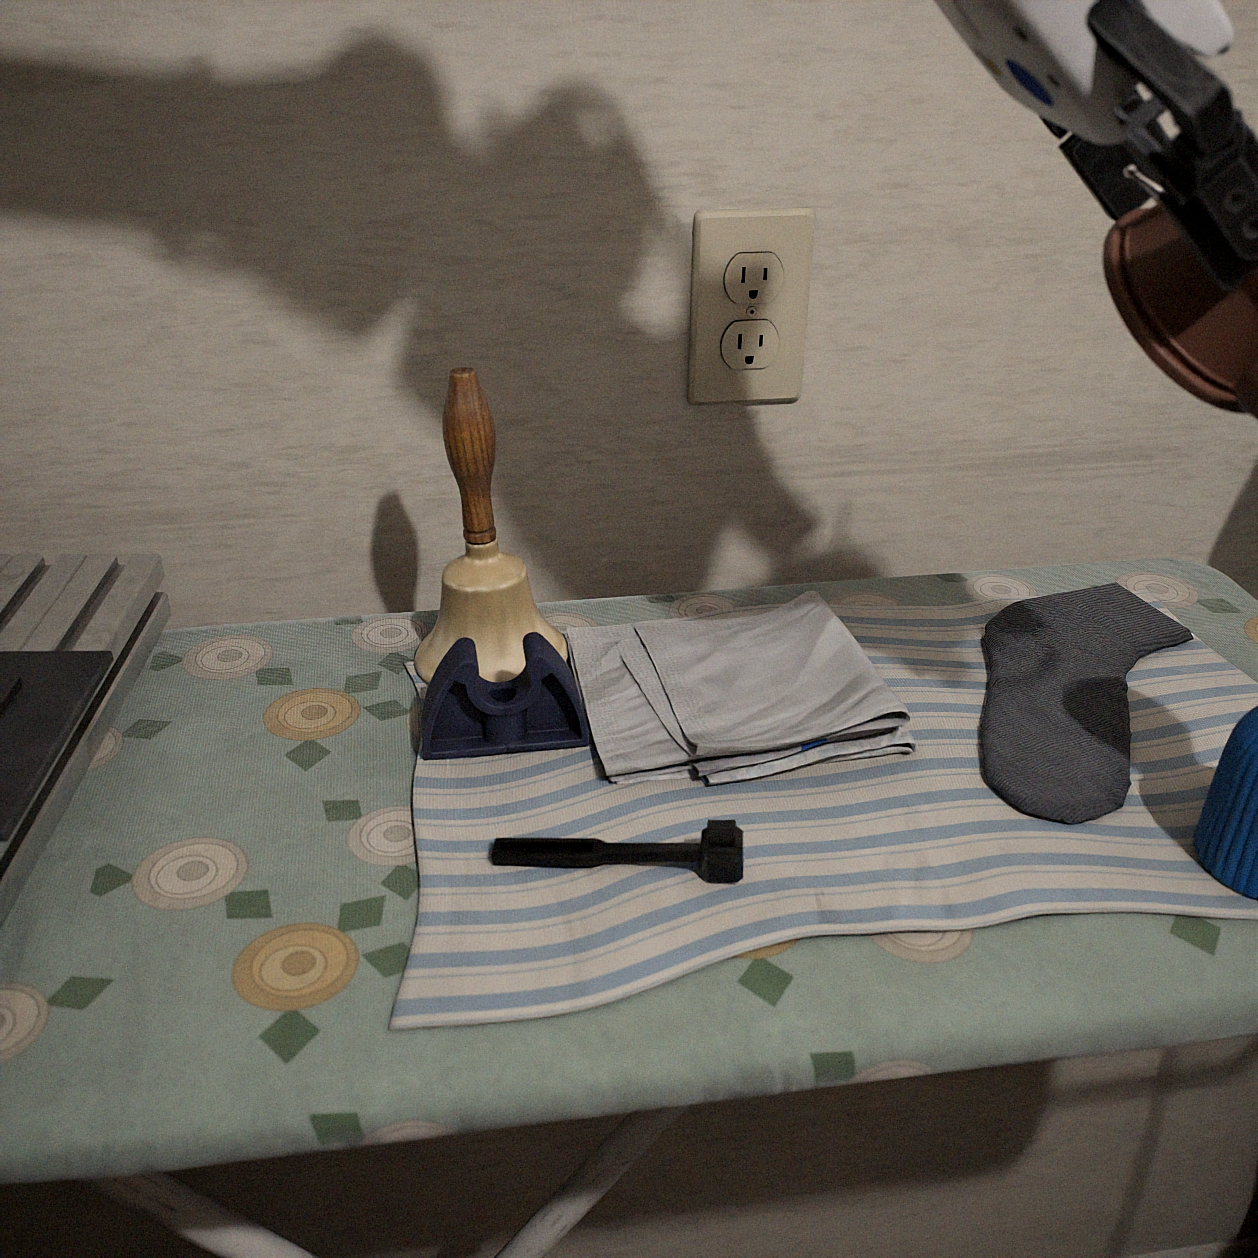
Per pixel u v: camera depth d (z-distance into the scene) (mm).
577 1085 483
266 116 689
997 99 746
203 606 818
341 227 722
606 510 831
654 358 788
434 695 628
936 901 558
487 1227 1146
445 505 812
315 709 684
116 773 634
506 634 691
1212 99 372
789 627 726
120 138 683
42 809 582
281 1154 473
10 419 744
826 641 700
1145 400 855
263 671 715
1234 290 455
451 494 809
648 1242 1191
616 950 531
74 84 668
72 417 749
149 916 549
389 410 777
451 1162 1098
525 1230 843
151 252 713
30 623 673
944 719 679
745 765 629
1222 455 885
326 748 654
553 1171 1124
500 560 691
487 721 641
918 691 702
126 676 686
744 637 723
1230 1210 1316
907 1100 1154
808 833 598
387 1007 507
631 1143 804
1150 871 577
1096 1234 1298
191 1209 683
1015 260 795
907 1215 1234
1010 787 618
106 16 656
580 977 519
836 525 863
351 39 678
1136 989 519
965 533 882
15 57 658
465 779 629
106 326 728
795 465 837
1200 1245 1337
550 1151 1112
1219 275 441
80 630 682
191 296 727
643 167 733
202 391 754
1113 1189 1267
